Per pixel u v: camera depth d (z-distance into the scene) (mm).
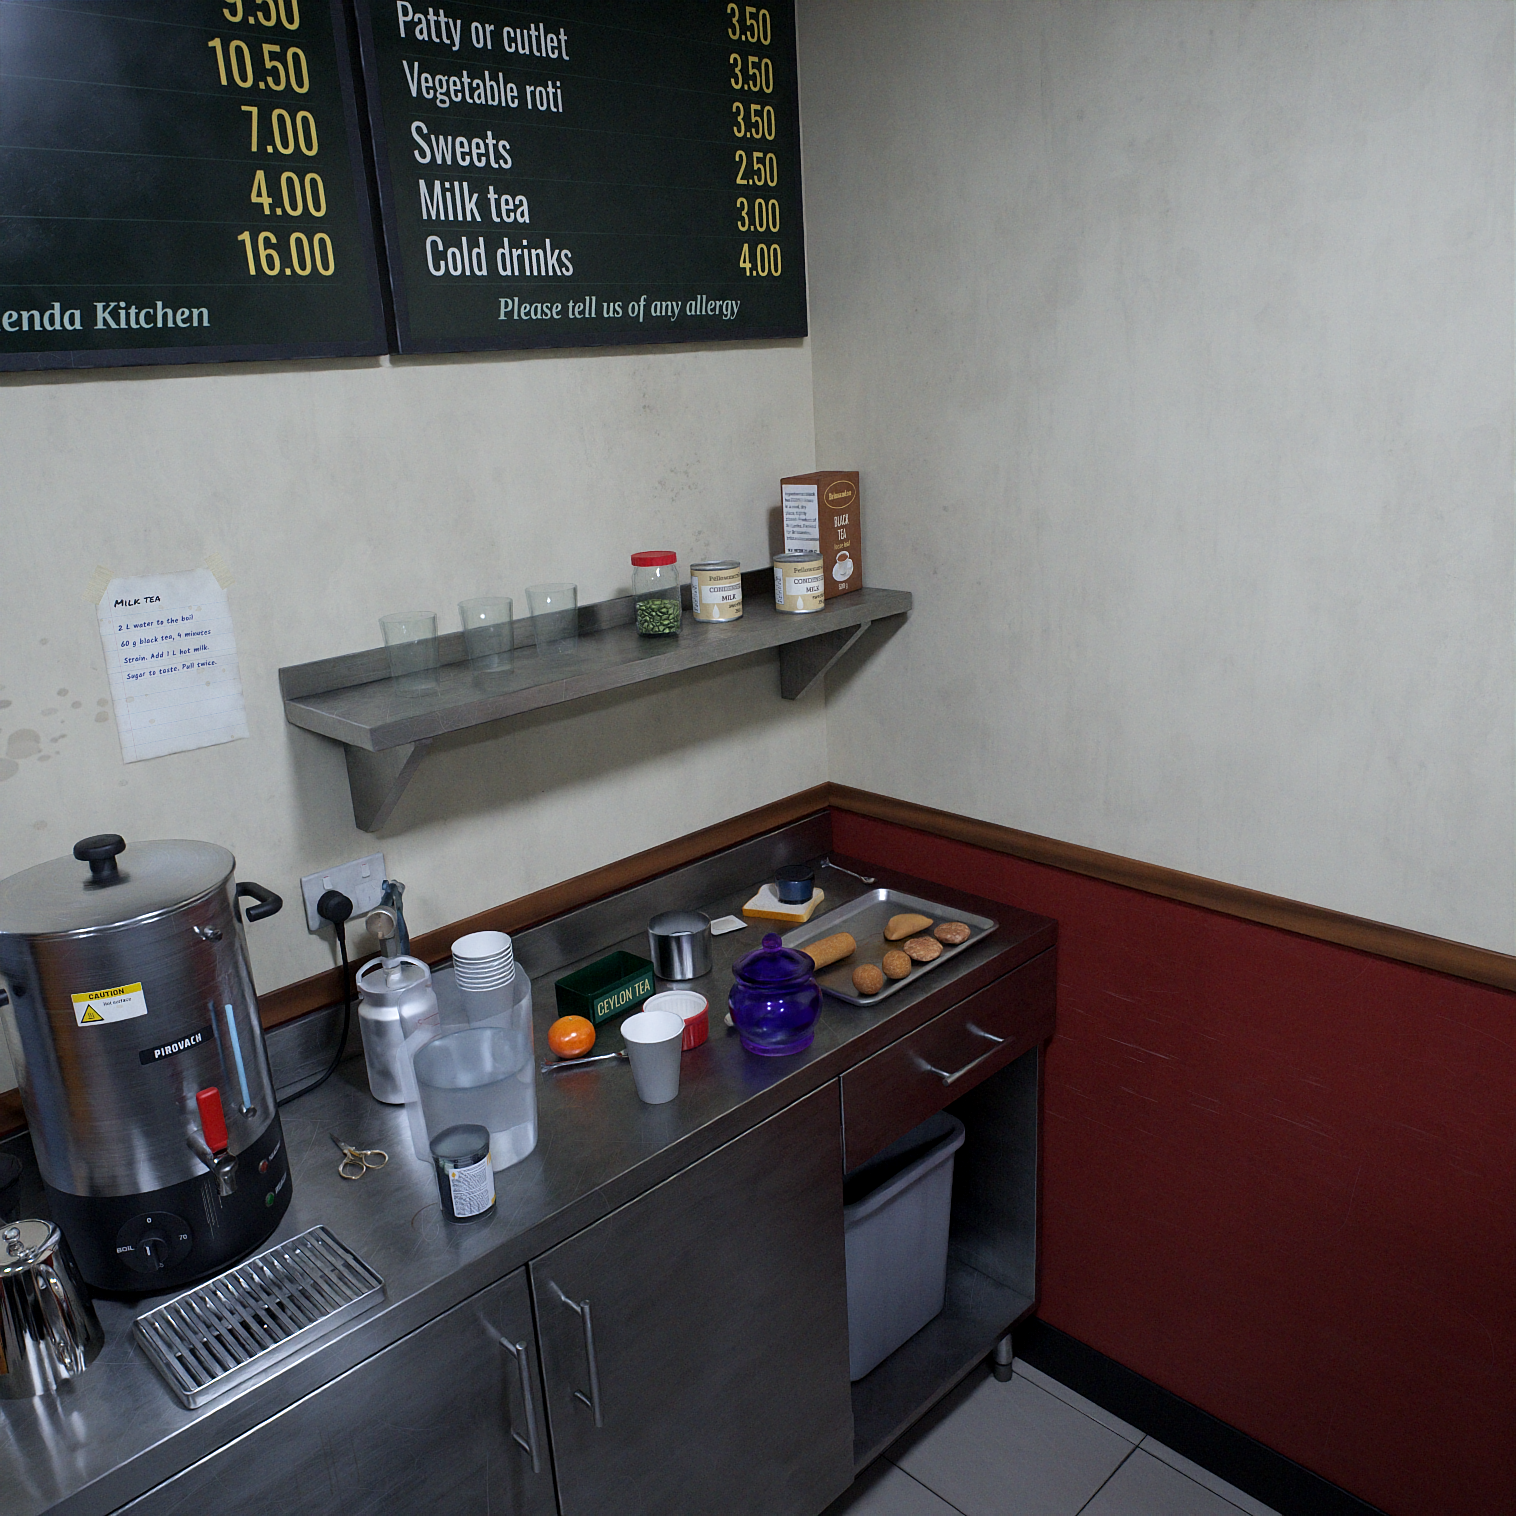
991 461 1935
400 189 1561
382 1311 1268
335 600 1629
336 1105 1633
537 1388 1431
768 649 2189
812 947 1906
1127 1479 2103
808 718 2290
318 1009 1715
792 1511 1819
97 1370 1212
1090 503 1834
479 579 1770
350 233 1527
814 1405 1811
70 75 1299
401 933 1675
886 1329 2127
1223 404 1661
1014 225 1811
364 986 1607
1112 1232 2139
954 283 1905
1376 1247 1801
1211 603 1740
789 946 1995
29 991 1196
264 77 1429
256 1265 1327
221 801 1572
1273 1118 1868
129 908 1204
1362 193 1485
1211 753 1795
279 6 1427
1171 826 1869
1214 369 1659
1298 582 1649
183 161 1386
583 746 1948
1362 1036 1739
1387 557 1564
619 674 1688
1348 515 1584
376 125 1527
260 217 1452
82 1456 1115
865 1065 1752
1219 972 1872
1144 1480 2100
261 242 1458
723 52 1862
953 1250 2381
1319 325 1554
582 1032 1691
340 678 1639
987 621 2013
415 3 1533
